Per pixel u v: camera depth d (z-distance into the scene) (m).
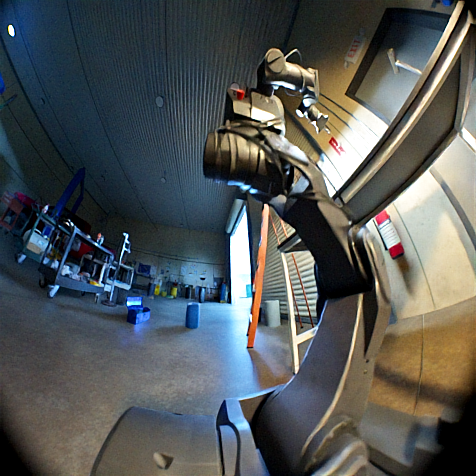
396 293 0.345
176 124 3.960
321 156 1.335
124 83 2.461
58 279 0.493
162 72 2.600
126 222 9.185
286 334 1.092
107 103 2.726
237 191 4.969
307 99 0.429
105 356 0.347
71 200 4.551
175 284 7.487
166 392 0.325
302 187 0.269
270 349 0.834
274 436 0.057
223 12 1.635
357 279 0.150
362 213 0.517
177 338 1.045
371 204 0.439
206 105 3.536
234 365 0.652
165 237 9.664
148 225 9.729
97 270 3.467
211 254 9.980
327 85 1.137
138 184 6.169
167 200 7.456
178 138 4.424
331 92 1.093
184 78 2.827
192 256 9.499
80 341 0.300
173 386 0.380
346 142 0.981
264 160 0.266
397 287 0.349
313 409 0.061
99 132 3.415
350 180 0.333
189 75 2.801
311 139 1.520
